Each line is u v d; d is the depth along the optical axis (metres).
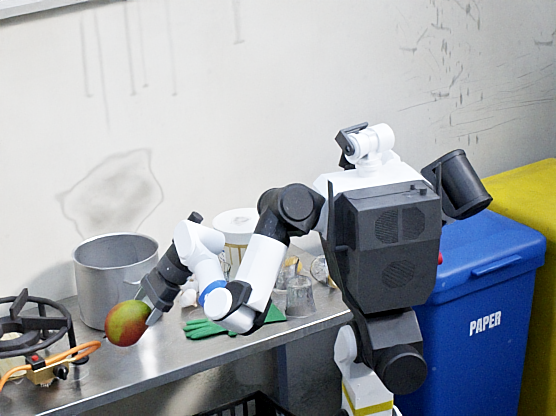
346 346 3.238
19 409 3.322
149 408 4.185
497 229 3.967
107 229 3.920
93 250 3.805
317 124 4.156
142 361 3.496
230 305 3.031
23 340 3.438
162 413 4.214
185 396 4.236
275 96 4.052
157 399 4.189
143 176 3.922
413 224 2.980
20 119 3.687
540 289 4.152
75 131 3.776
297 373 4.423
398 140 4.326
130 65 3.793
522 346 4.077
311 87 4.104
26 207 3.776
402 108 4.294
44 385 3.425
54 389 3.401
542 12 4.456
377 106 4.245
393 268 3.027
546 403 4.290
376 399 3.378
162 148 3.924
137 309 3.336
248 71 3.981
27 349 3.349
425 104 4.334
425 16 4.227
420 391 3.985
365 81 4.193
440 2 4.239
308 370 4.441
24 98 3.673
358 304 3.099
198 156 3.989
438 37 4.277
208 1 3.848
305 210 3.032
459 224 4.030
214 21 3.877
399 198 2.986
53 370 3.302
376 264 3.011
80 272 3.651
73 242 3.880
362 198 3.005
